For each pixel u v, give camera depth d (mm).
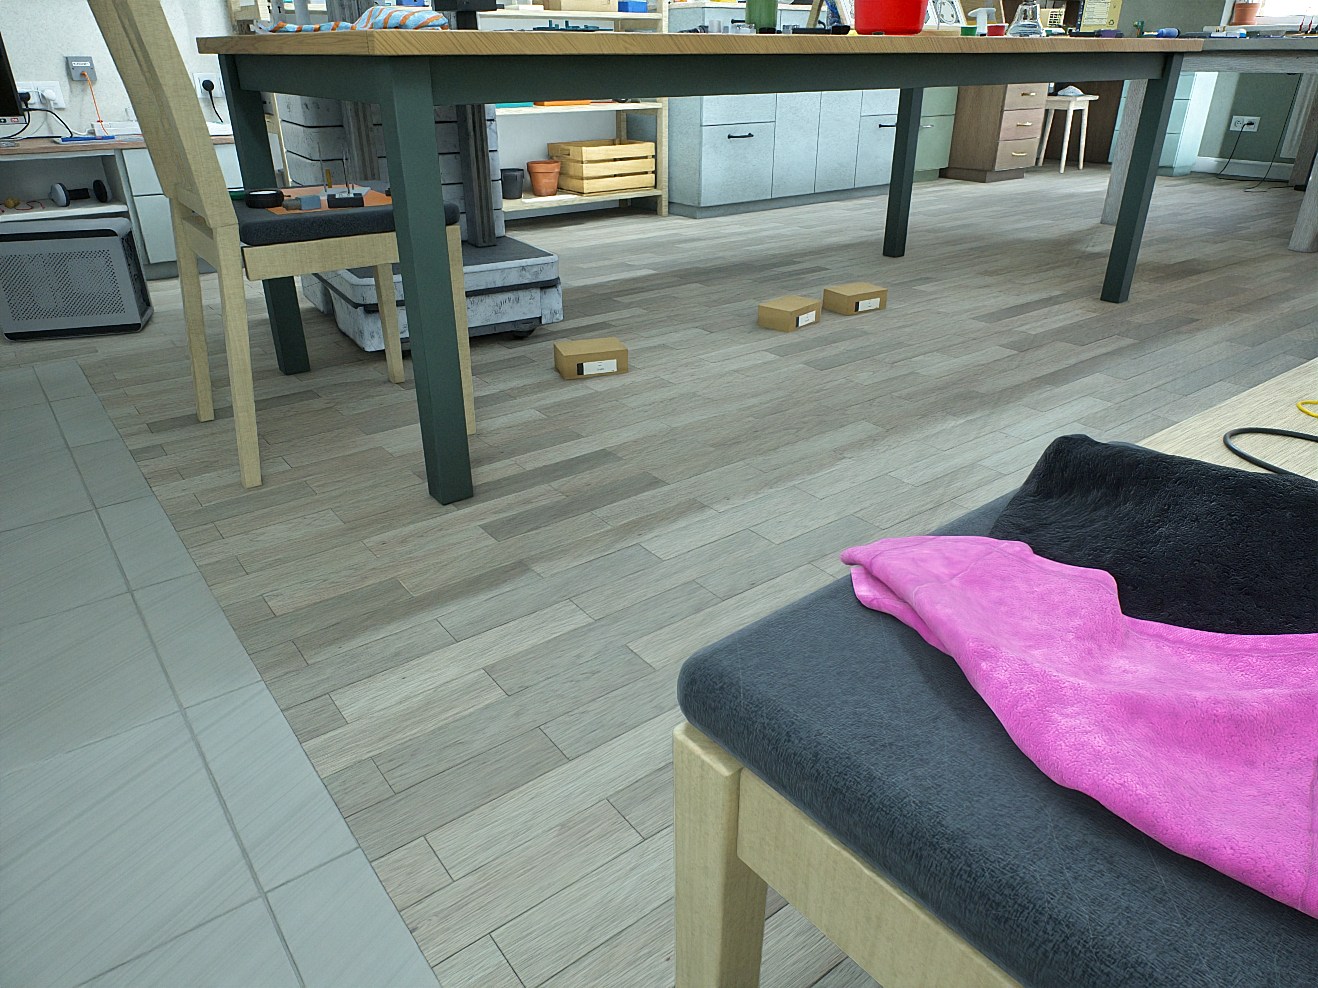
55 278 2414
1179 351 2365
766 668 410
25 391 2099
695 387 2118
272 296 2111
